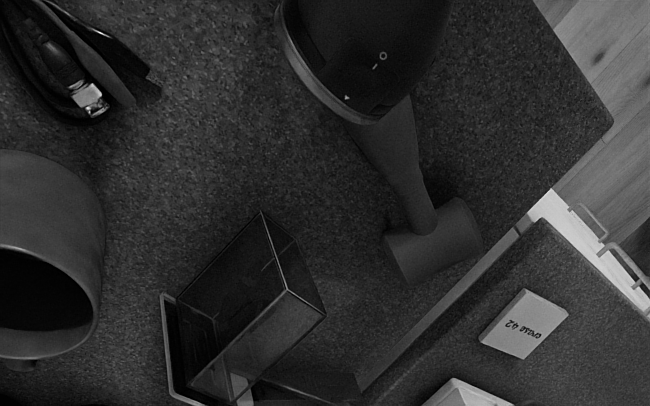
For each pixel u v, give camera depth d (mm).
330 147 376
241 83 329
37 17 276
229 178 369
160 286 414
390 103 191
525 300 563
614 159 1569
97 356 444
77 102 296
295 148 368
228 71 322
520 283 554
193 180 363
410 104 337
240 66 322
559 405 769
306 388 498
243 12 303
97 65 289
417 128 386
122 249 383
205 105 331
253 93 335
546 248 529
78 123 314
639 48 1338
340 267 455
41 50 277
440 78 364
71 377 451
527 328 600
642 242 1876
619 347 705
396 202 425
